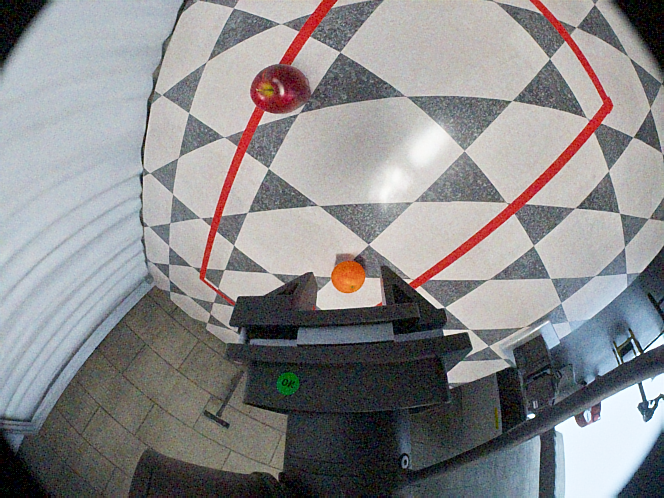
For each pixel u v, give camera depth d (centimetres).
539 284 33.5
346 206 38.0
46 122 11.3
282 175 37.9
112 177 37.8
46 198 19.4
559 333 37.9
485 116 22.9
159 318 84.2
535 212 27.2
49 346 27.4
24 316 16.5
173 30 24.6
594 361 119.0
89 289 46.3
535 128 20.4
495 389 128.5
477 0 12.3
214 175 41.8
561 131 18.4
